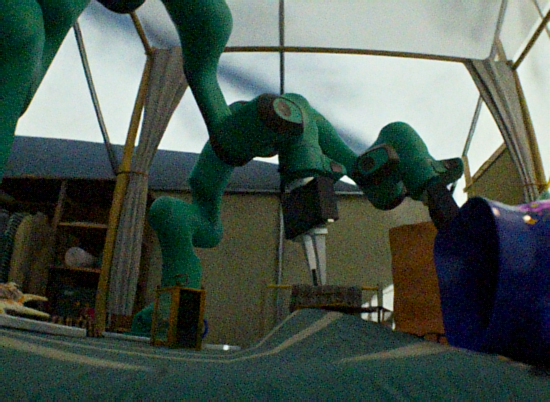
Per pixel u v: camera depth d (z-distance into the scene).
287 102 0.729
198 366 0.195
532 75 1.892
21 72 0.427
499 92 1.846
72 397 0.071
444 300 0.251
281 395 0.070
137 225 1.677
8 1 0.380
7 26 0.380
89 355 0.158
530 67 1.910
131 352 0.281
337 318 0.279
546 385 0.080
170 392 0.072
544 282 0.164
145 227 3.097
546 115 1.765
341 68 2.518
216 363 0.236
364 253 3.024
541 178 1.671
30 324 0.360
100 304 1.545
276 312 2.839
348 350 0.180
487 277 0.251
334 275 2.970
